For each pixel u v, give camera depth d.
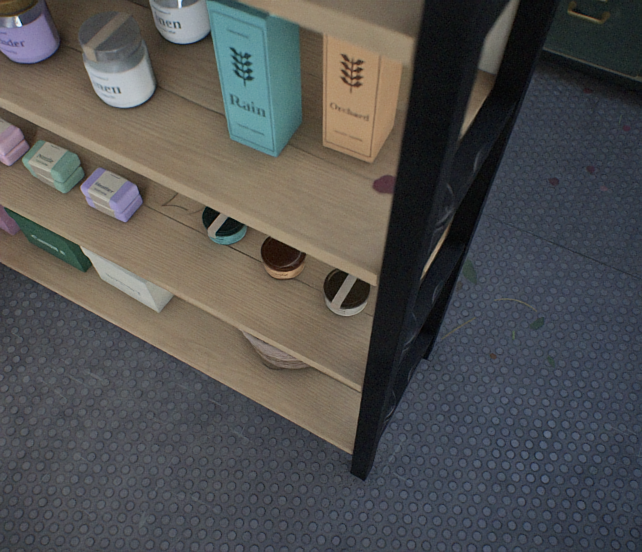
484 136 0.844
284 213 0.784
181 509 1.444
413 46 0.467
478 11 0.417
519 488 1.466
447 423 1.540
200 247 1.168
